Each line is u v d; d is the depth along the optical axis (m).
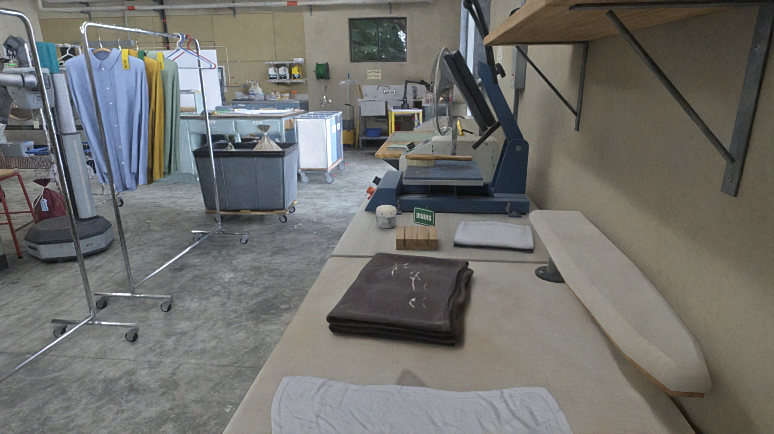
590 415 0.626
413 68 8.770
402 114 8.452
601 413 0.629
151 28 9.088
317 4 8.449
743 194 0.541
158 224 4.343
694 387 0.485
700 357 0.507
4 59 8.514
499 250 1.213
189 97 6.725
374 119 8.824
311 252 3.614
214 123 5.774
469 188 1.762
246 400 0.664
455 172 1.567
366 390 0.678
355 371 0.724
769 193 0.499
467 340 0.805
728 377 0.561
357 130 8.723
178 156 2.917
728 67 0.575
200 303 2.820
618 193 0.916
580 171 1.164
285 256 3.540
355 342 0.803
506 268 1.100
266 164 4.097
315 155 5.774
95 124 2.558
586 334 0.819
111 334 2.491
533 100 1.769
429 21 8.494
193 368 2.192
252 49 8.992
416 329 0.798
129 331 2.405
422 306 0.855
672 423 0.610
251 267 3.343
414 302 0.866
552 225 0.942
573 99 1.239
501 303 0.933
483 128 1.433
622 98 0.907
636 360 0.536
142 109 2.480
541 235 0.934
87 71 2.342
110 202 5.127
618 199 0.915
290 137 8.794
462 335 0.821
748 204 0.532
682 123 0.681
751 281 0.524
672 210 0.704
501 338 0.810
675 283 0.690
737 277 0.549
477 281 1.033
